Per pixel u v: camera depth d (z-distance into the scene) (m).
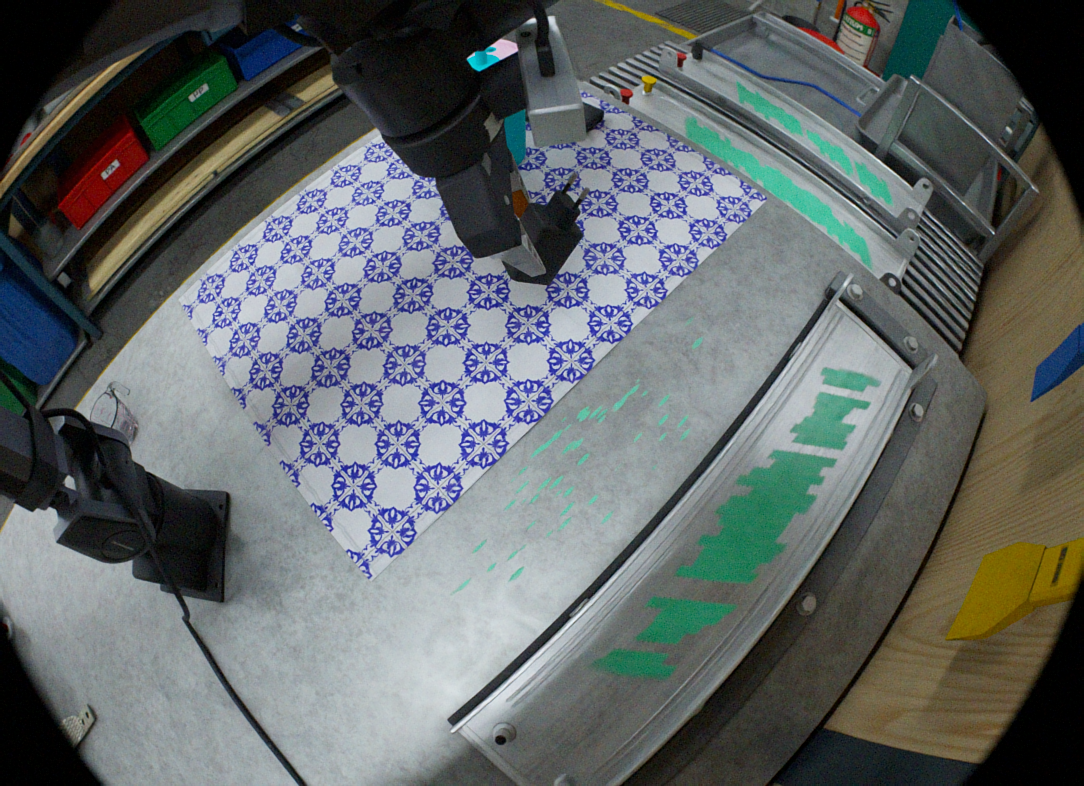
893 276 0.530
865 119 0.749
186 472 0.422
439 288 0.482
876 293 0.470
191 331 0.483
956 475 0.389
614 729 0.323
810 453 0.396
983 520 0.314
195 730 0.324
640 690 0.334
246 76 1.519
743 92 0.737
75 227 1.334
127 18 0.093
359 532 0.398
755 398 0.427
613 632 0.352
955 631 0.195
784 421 0.408
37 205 1.340
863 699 0.306
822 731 0.319
